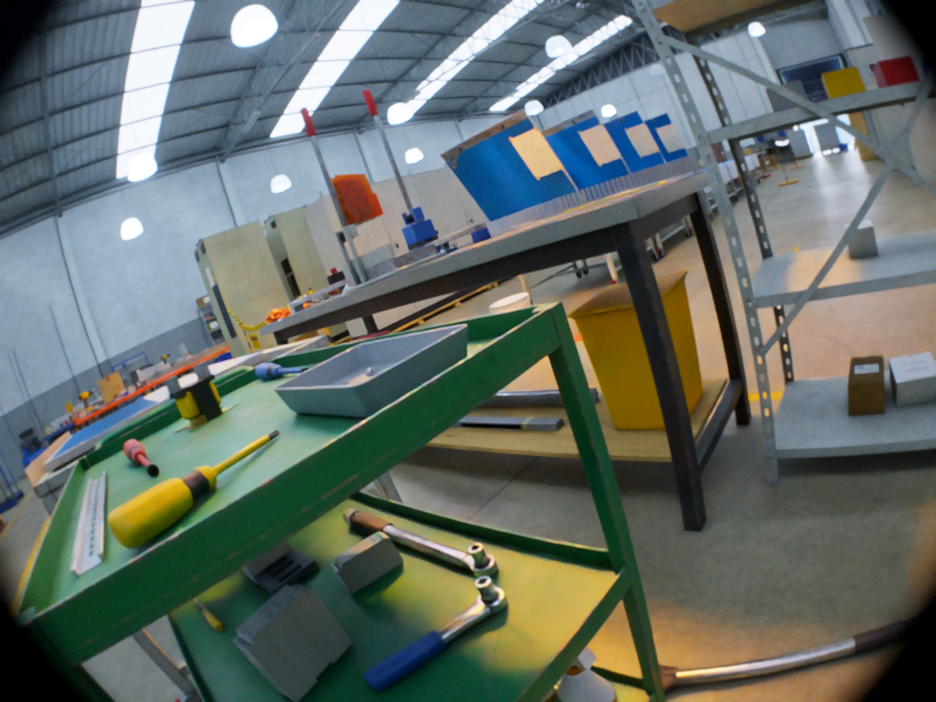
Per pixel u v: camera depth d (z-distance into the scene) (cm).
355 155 1781.6
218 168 1394.9
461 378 34.9
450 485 189.6
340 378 55.0
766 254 127.5
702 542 103.9
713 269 135.0
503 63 1777.7
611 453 129.6
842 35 1246.0
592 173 502.7
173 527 27.9
